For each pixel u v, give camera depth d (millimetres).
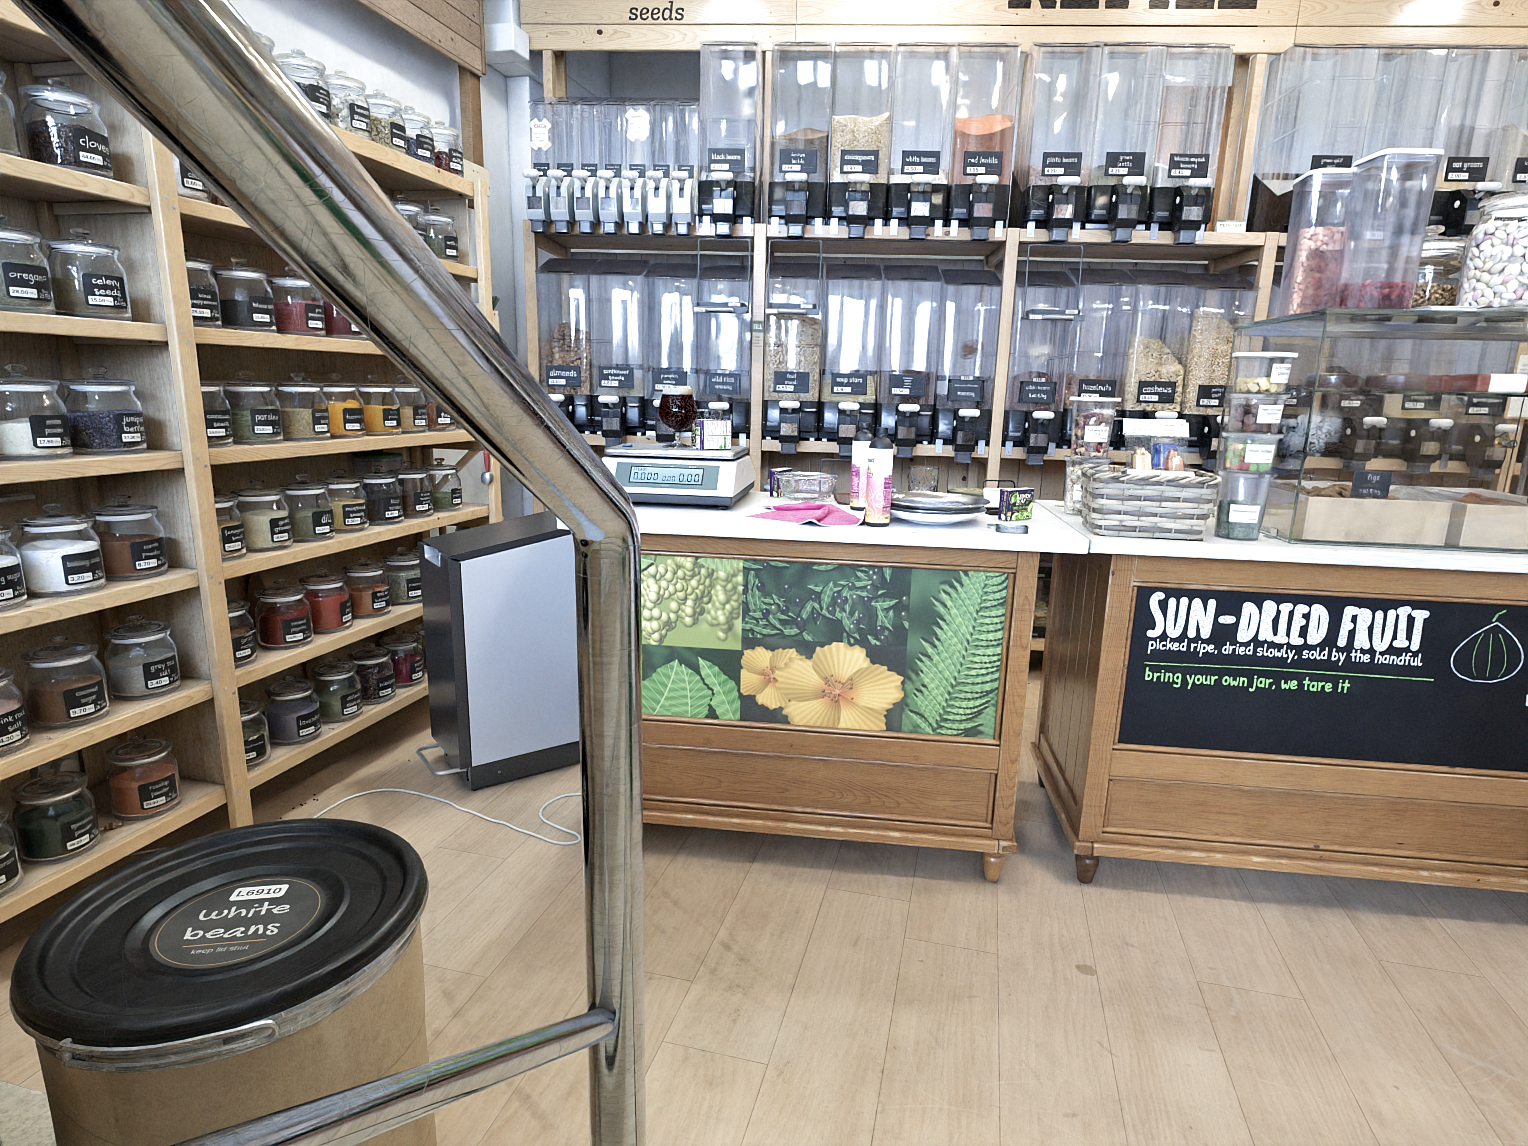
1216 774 1867
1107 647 1830
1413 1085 1418
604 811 663
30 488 1783
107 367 1813
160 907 852
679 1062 1424
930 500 2010
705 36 3175
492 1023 1499
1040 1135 1303
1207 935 1799
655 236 3120
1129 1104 1365
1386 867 1858
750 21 3154
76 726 1658
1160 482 1719
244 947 801
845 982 1627
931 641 1865
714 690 1951
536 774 2450
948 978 1646
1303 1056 1474
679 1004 1558
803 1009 1553
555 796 2324
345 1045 778
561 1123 1301
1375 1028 1545
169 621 1920
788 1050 1457
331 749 2577
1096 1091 1388
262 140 294
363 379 2703
